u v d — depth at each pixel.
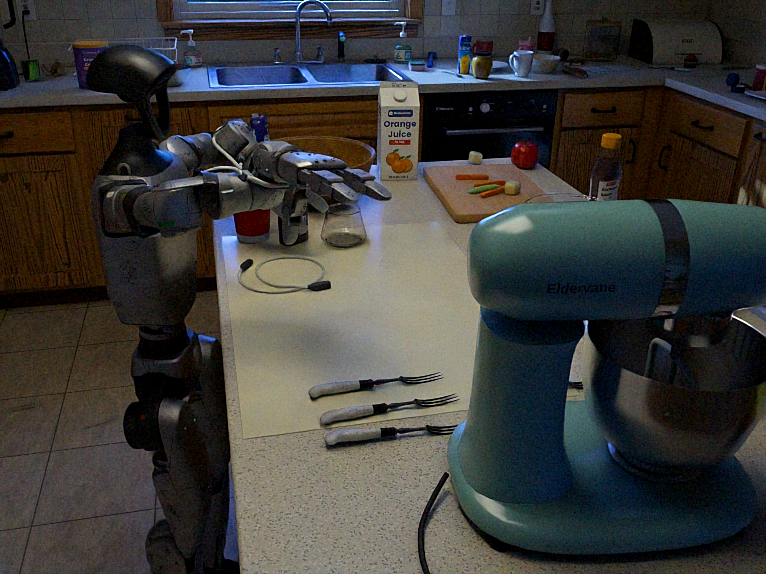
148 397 1.361
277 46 3.443
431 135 3.179
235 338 1.168
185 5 3.369
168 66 1.194
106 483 2.194
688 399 0.725
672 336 0.765
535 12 3.664
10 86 2.811
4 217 2.903
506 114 3.214
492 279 0.704
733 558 0.776
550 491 0.798
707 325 0.749
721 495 0.810
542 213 0.710
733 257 0.708
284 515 0.823
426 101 3.108
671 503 0.798
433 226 1.613
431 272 1.400
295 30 3.365
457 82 3.093
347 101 3.031
